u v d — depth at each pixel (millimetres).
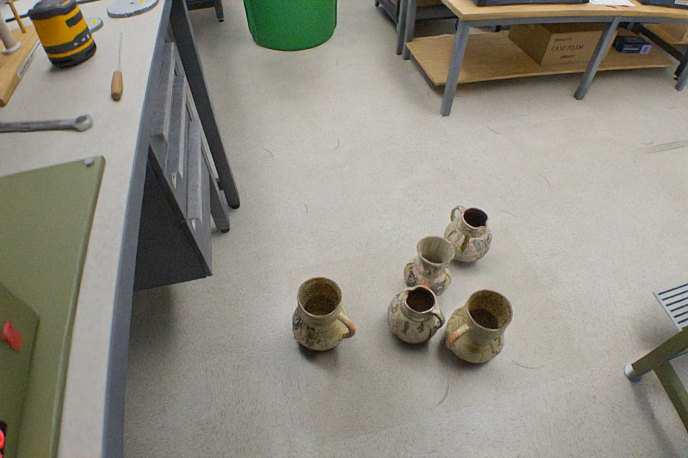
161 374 1219
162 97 782
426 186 1727
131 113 575
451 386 1191
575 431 1093
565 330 1297
